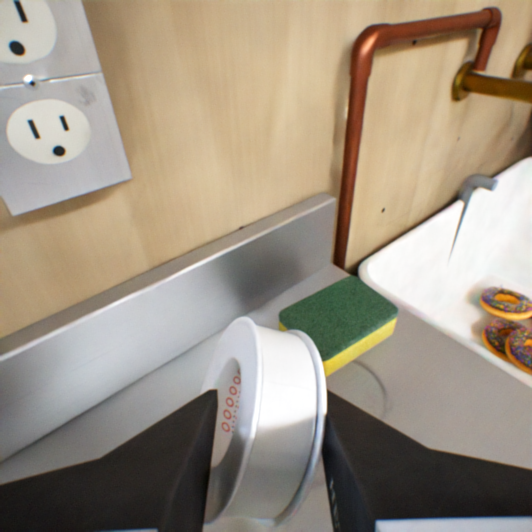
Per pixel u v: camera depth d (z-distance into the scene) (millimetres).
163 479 63
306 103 326
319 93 330
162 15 219
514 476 62
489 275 950
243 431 88
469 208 665
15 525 54
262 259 351
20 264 233
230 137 291
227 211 326
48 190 180
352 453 71
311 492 249
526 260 879
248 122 295
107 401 304
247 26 256
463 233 704
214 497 92
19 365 239
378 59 359
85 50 163
